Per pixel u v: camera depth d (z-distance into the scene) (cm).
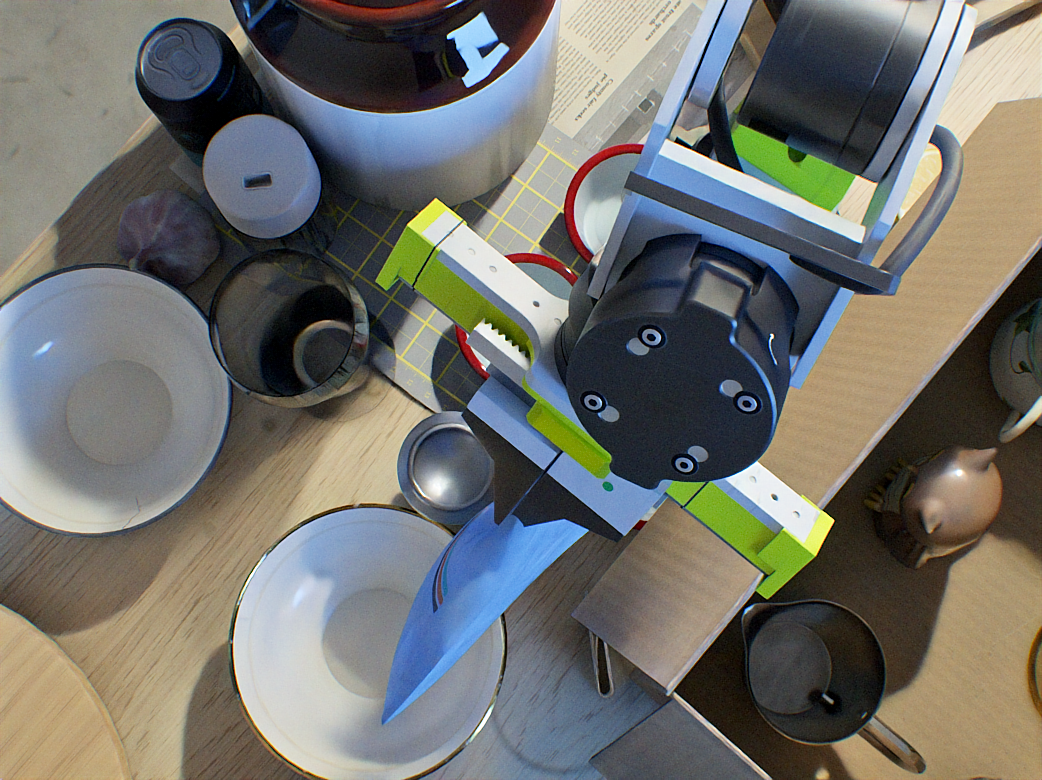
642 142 92.6
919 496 79.7
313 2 66.9
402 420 90.1
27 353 87.7
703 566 71.5
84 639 88.0
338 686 86.9
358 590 87.7
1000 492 80.1
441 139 78.9
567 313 56.0
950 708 87.5
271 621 85.5
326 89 73.4
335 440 89.8
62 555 88.7
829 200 48.4
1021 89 93.4
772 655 87.6
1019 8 92.8
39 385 88.4
